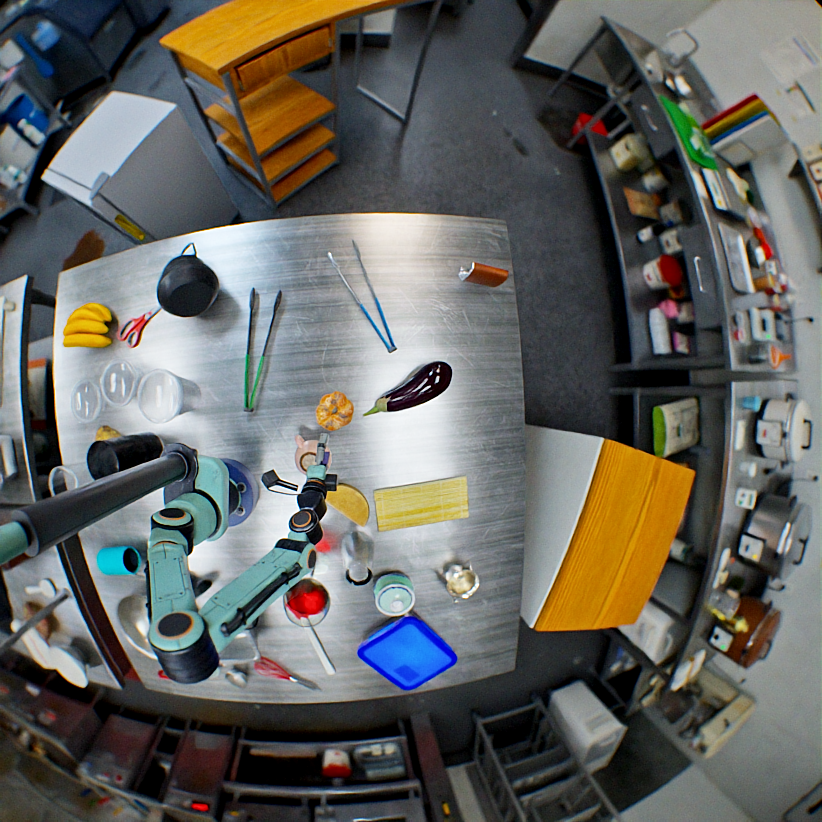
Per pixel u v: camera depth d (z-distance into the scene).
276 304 0.717
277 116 1.006
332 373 0.779
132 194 0.739
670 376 1.992
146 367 0.693
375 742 1.628
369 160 1.538
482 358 0.838
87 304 0.612
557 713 1.805
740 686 1.069
